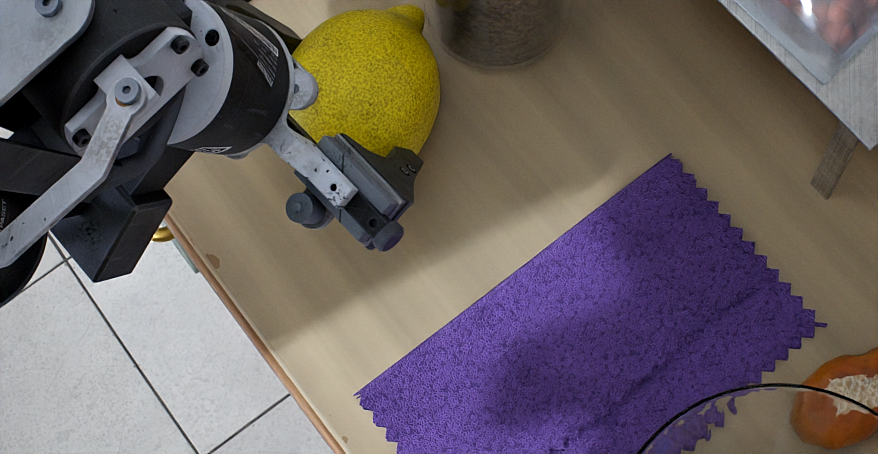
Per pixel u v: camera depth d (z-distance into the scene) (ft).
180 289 4.868
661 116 2.123
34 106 1.370
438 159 2.108
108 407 4.690
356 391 1.955
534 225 2.054
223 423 4.649
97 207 1.624
